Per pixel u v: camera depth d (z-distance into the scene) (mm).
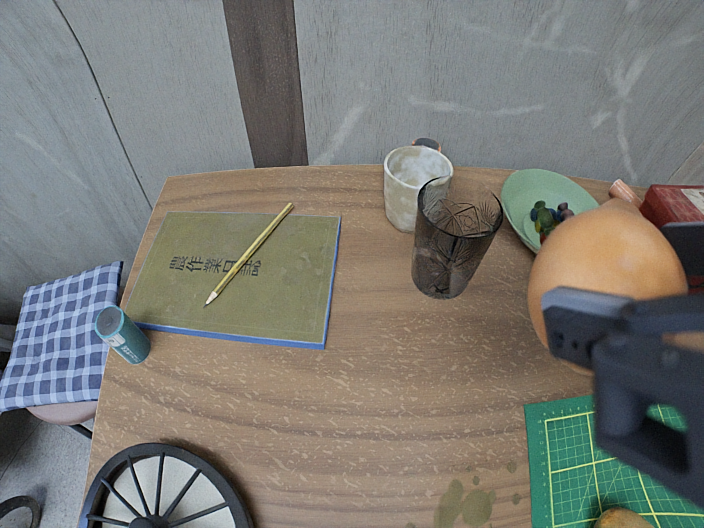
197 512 231
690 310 58
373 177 467
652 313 65
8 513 598
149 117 429
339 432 298
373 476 276
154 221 436
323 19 339
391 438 294
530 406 299
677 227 115
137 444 263
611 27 310
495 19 323
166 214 425
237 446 290
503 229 417
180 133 457
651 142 432
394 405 310
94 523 232
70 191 520
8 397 426
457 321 353
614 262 98
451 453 284
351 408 309
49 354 474
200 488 262
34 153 442
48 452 751
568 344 95
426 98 425
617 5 293
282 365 332
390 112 445
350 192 452
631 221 101
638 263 94
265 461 284
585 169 498
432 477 273
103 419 296
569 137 452
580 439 275
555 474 260
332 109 442
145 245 415
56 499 687
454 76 396
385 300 368
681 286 93
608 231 103
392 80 406
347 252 401
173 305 354
